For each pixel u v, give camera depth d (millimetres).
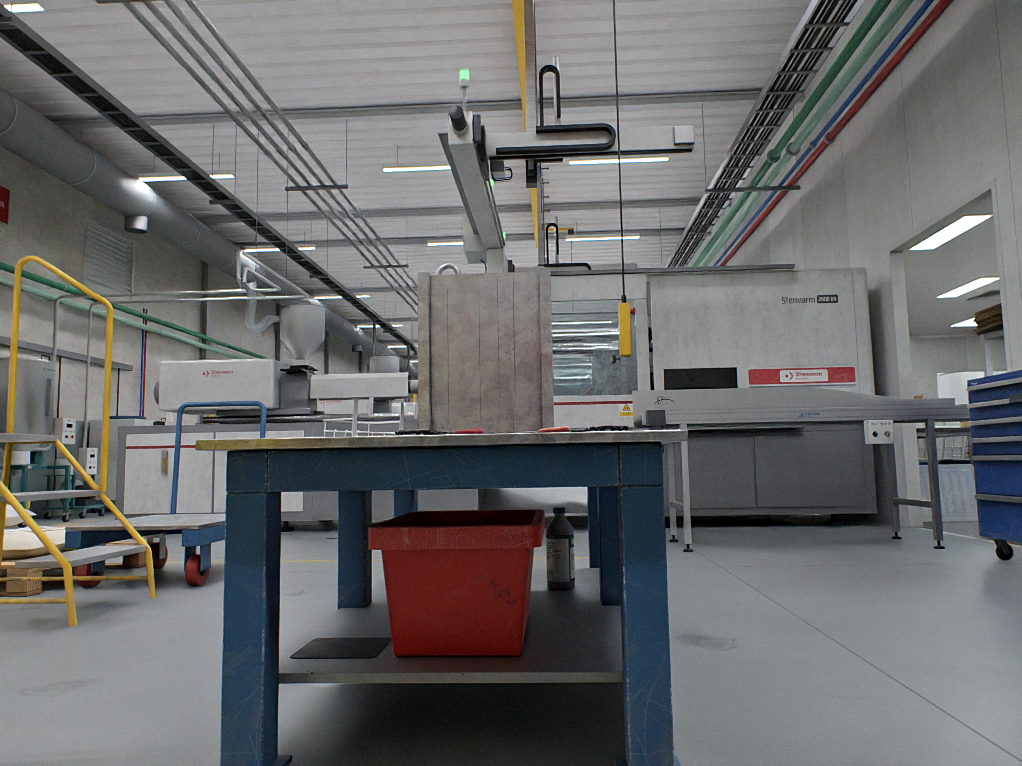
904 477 5809
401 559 1518
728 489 6002
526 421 2299
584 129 4924
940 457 8019
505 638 1509
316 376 7019
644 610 1322
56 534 3775
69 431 8106
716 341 6096
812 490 5966
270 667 1380
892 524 5008
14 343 3302
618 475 1350
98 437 9623
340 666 1463
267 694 1363
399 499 2805
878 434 4449
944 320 13993
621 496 1346
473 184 5405
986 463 3894
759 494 5985
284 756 1417
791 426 5942
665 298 6156
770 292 6114
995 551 3911
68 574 2647
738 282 6137
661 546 1332
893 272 5954
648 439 1313
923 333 15456
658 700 1305
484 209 5943
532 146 4901
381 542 1499
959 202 4935
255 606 1360
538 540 1499
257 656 1350
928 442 4498
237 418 6922
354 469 1376
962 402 17794
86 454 8867
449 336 2340
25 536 3598
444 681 1406
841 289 6085
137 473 6401
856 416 4526
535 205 10498
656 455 1349
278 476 1382
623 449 1353
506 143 4981
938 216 5207
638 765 1296
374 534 1505
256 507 1379
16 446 7667
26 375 7657
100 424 9639
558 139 4964
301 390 6967
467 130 4722
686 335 6115
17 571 3344
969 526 5745
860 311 6058
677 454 6053
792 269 6124
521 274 2348
